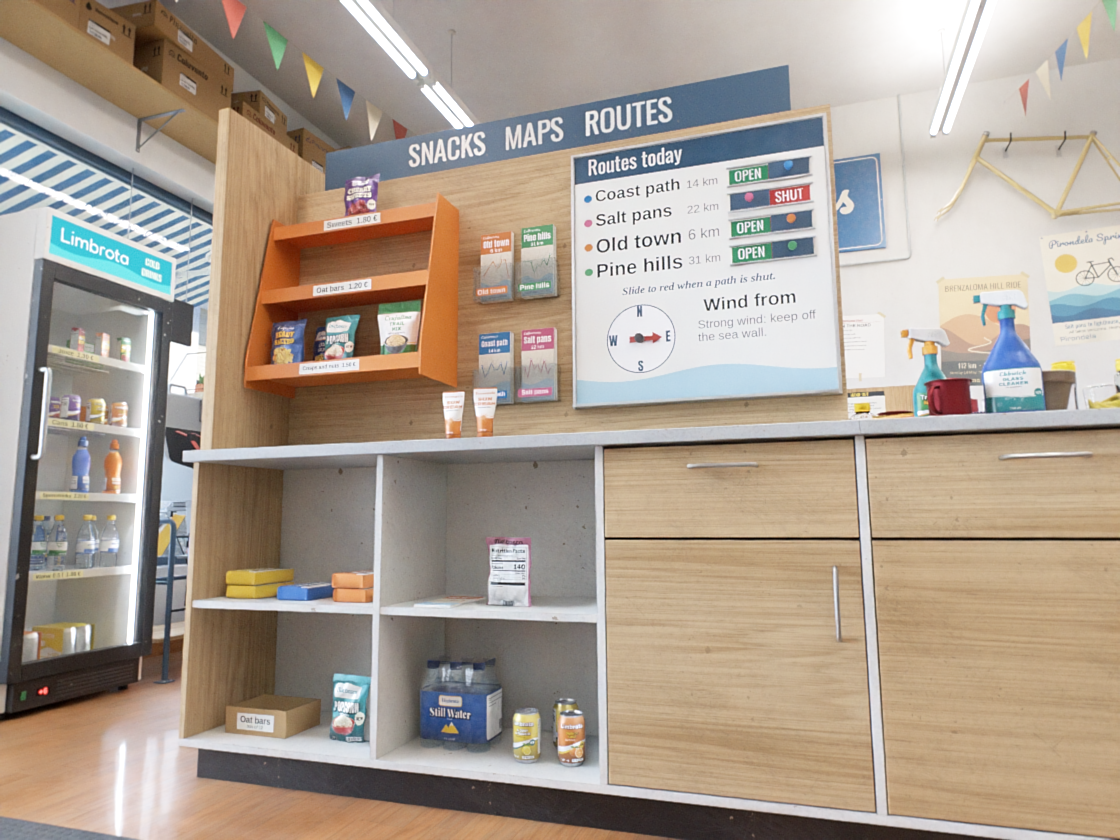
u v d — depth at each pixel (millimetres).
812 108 1994
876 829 1474
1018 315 4605
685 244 2048
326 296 2218
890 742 1450
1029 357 1497
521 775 1680
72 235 2862
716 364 1980
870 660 1478
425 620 2057
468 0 4050
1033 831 1360
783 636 1535
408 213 2206
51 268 2775
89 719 2599
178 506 3708
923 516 1480
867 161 4995
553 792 1688
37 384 2703
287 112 5041
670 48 4476
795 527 1554
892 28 4309
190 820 1711
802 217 1950
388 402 2304
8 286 2788
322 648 2285
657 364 2032
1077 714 1359
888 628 1475
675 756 1575
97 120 3654
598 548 1683
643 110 2159
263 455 1971
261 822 1697
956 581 1447
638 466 1677
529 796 1705
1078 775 1347
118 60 3389
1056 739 1365
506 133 2295
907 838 1455
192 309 4243
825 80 4816
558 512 2095
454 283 2250
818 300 1916
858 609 1497
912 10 4157
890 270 4878
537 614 1714
